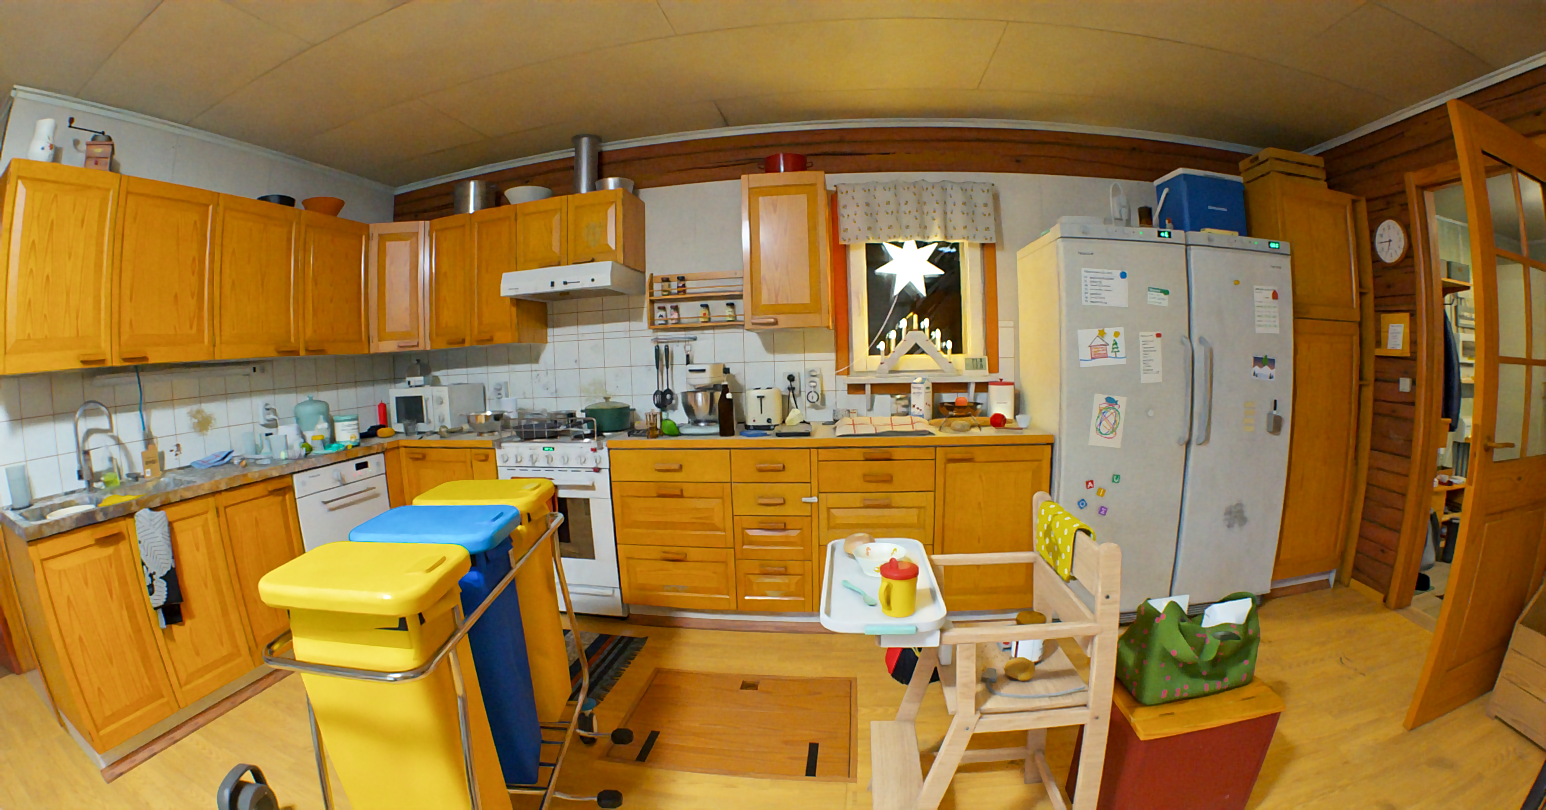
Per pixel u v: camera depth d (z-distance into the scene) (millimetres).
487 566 1138
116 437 1369
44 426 1016
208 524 1480
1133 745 1000
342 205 2458
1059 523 1123
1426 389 1619
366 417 2981
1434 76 1109
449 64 1791
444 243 2757
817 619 2509
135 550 1141
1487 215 816
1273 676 1601
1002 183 2685
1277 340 1971
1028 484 2268
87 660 862
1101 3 1479
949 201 2646
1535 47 557
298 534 1930
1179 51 1670
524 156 2941
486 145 2689
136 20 799
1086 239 2055
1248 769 937
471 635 1131
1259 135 2254
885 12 1712
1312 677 1509
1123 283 2052
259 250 1902
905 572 992
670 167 2886
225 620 1492
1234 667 1021
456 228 2747
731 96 2424
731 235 2885
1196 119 2253
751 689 2049
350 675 706
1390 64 1198
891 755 1262
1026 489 2272
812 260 2542
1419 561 1685
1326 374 2033
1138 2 1422
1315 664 1580
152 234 1330
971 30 1791
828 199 2806
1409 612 1657
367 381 2990
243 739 1307
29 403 945
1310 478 2094
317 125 1987
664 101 2430
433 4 1384
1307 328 2027
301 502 1962
